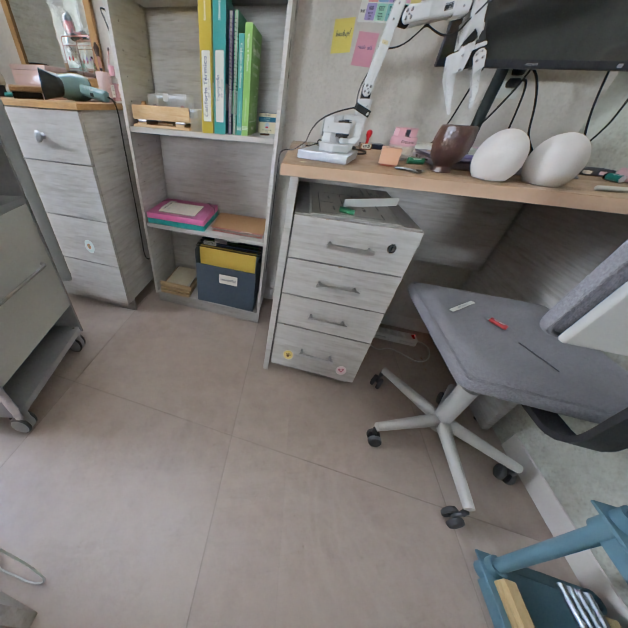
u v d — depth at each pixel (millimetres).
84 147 924
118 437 884
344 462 854
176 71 1050
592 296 361
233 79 849
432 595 627
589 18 624
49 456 828
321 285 809
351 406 1017
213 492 772
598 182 621
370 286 792
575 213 755
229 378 1094
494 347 595
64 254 1267
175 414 958
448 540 709
